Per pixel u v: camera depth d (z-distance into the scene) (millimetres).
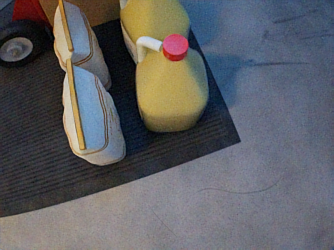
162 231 621
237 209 640
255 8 812
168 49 407
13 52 615
